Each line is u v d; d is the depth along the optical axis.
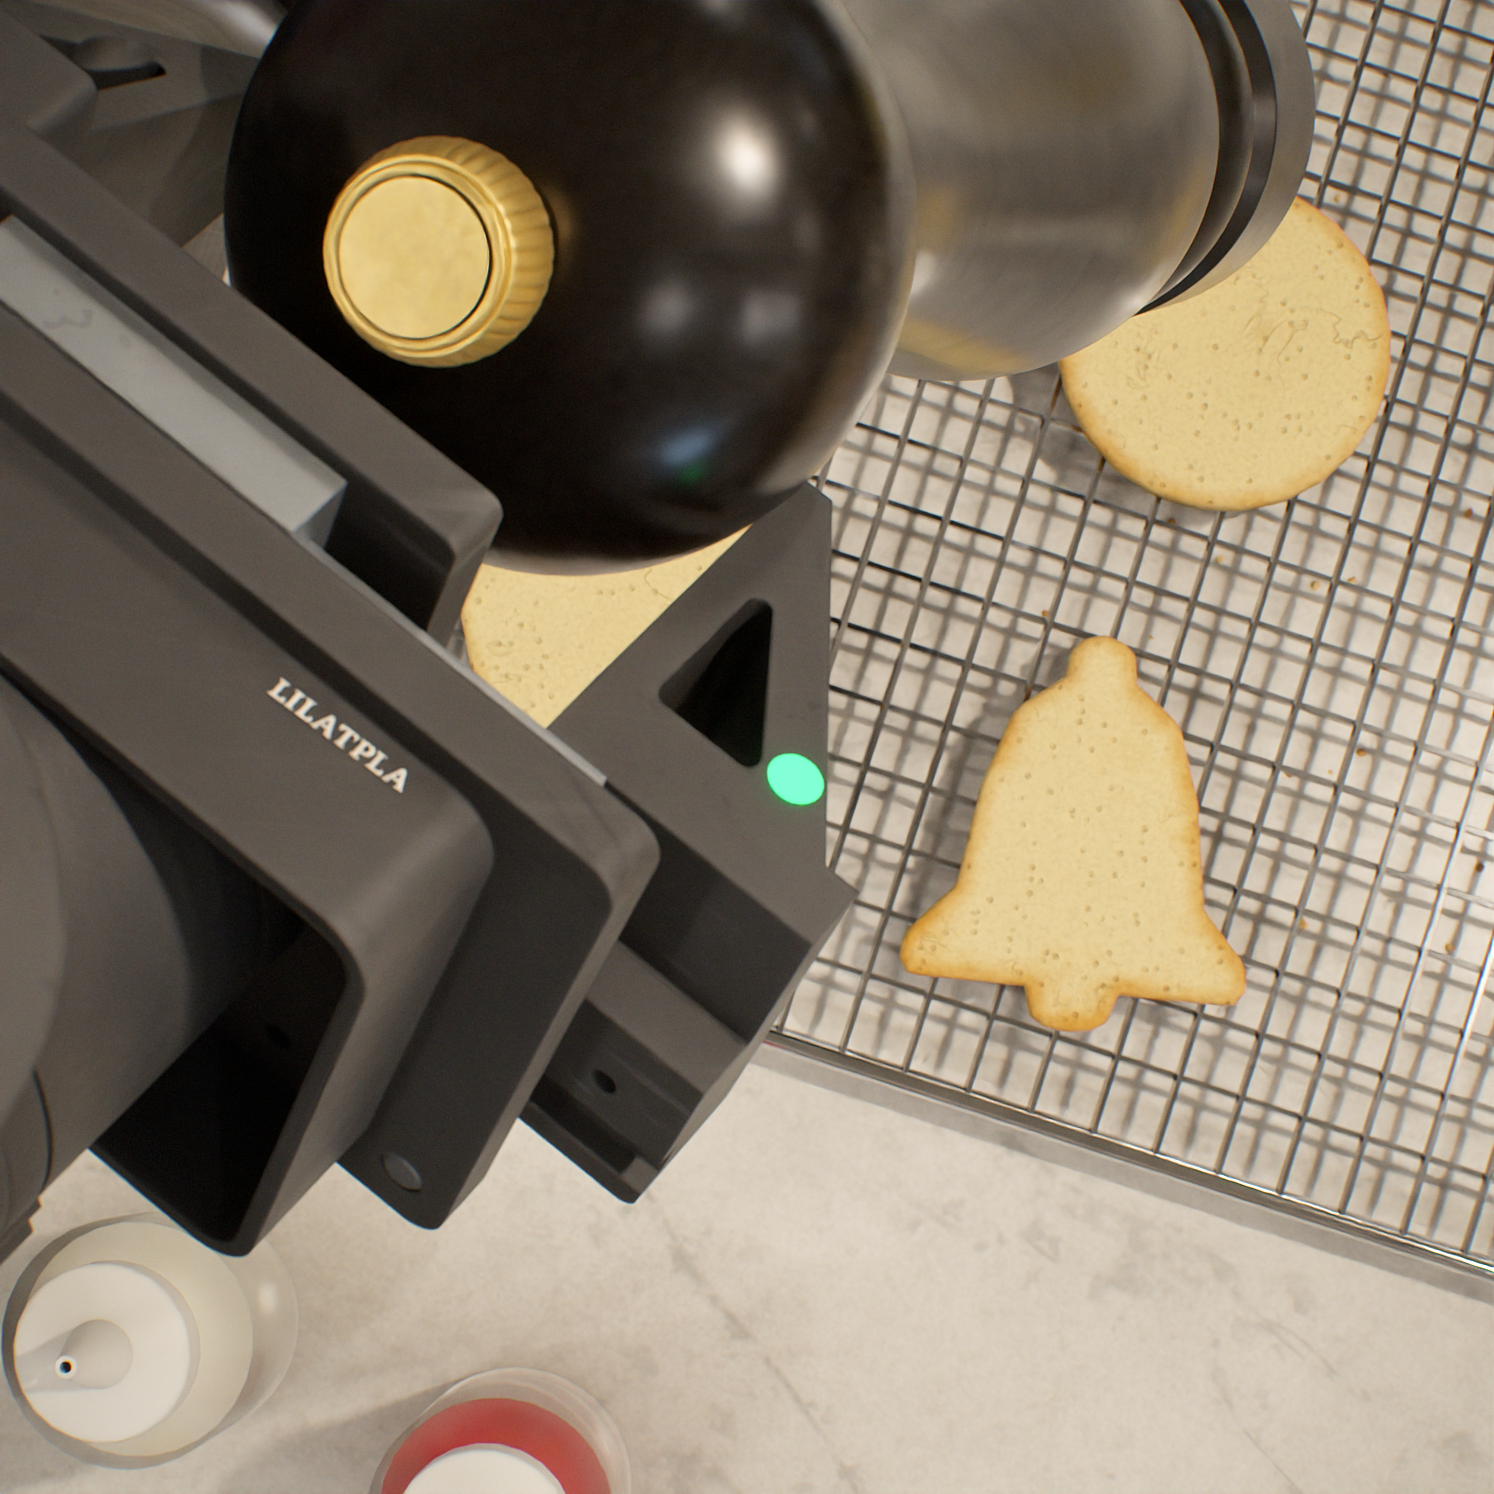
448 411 0.354
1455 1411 0.739
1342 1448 0.738
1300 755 0.751
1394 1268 0.741
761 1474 0.739
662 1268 0.742
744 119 0.346
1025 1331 0.741
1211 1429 0.739
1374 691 0.752
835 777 0.751
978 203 0.446
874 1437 0.739
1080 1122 0.745
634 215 0.345
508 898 0.325
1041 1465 0.738
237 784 0.313
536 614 0.730
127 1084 0.327
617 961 0.363
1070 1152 0.744
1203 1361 0.740
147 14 1.043
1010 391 0.758
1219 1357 0.740
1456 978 0.747
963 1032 0.746
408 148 0.335
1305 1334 0.740
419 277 0.335
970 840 0.727
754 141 0.346
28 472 0.324
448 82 0.347
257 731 0.317
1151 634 0.753
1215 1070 0.745
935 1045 0.746
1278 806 0.750
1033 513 0.756
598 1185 0.744
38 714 0.315
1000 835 0.726
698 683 0.378
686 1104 0.361
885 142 0.357
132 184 0.368
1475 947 0.747
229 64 0.382
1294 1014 0.746
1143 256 0.502
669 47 0.346
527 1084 0.349
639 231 0.345
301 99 0.357
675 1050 0.360
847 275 0.353
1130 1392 0.740
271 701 0.319
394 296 0.336
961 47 0.451
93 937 0.315
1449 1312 0.741
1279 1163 0.744
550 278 0.347
